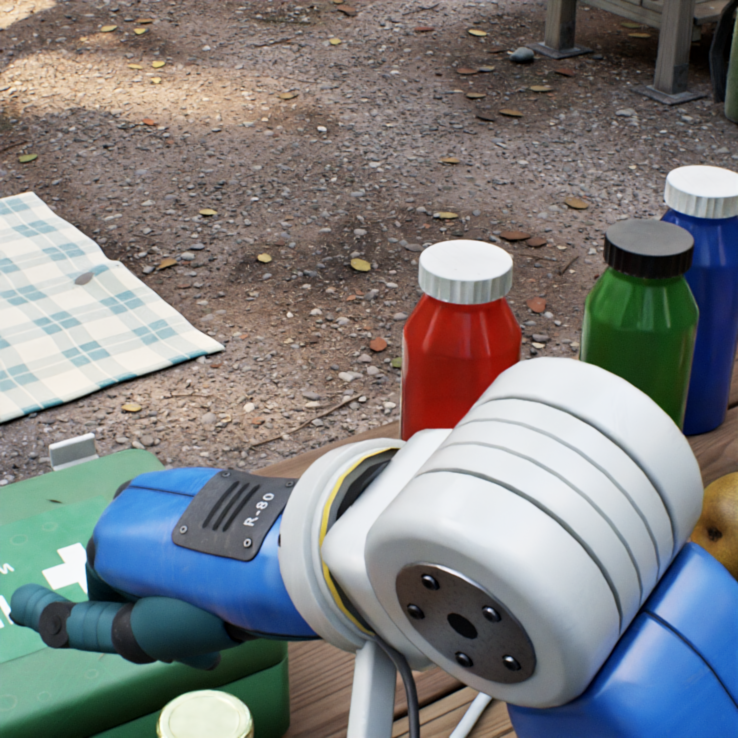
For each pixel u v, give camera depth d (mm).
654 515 354
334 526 400
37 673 742
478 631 353
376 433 1125
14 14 4987
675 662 362
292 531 413
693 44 4768
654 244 958
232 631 458
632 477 352
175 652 470
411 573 354
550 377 368
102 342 2883
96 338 2898
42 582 808
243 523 444
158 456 2537
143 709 756
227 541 443
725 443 1119
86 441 938
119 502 487
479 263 928
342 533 396
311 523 411
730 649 372
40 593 510
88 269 3134
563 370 369
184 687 765
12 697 726
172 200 3539
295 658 894
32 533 848
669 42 4204
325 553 395
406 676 390
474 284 909
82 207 3494
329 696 864
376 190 3609
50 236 3325
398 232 3389
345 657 895
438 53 4624
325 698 863
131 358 2827
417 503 346
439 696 872
